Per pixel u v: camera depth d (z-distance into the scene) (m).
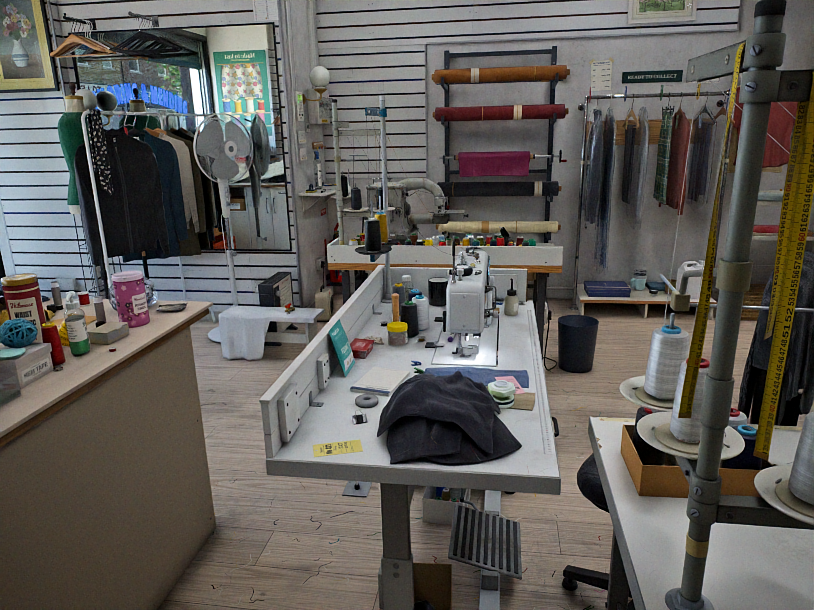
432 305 2.237
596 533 2.155
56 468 1.417
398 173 4.924
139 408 1.739
